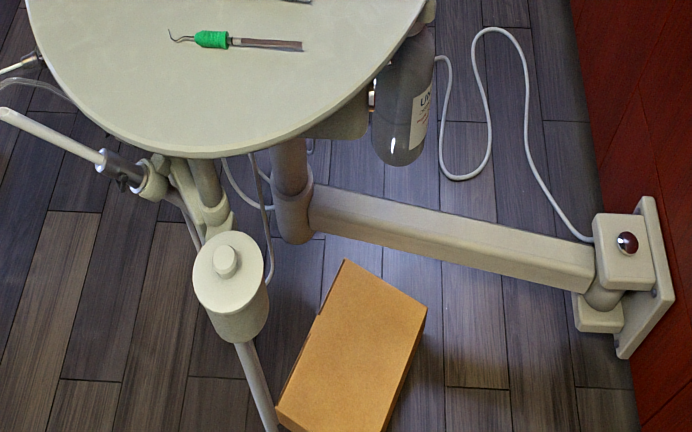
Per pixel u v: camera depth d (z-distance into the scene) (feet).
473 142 5.278
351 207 3.941
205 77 1.925
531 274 3.858
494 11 5.979
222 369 4.405
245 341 2.266
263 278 2.175
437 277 4.711
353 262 4.461
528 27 5.878
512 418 4.229
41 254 4.839
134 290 4.691
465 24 5.905
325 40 1.990
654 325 3.647
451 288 4.669
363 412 3.958
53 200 5.063
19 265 4.798
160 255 4.823
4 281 4.738
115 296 4.671
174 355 4.456
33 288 4.708
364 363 4.103
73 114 5.466
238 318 2.117
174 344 4.494
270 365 4.415
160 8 2.064
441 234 3.853
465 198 5.026
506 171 5.141
